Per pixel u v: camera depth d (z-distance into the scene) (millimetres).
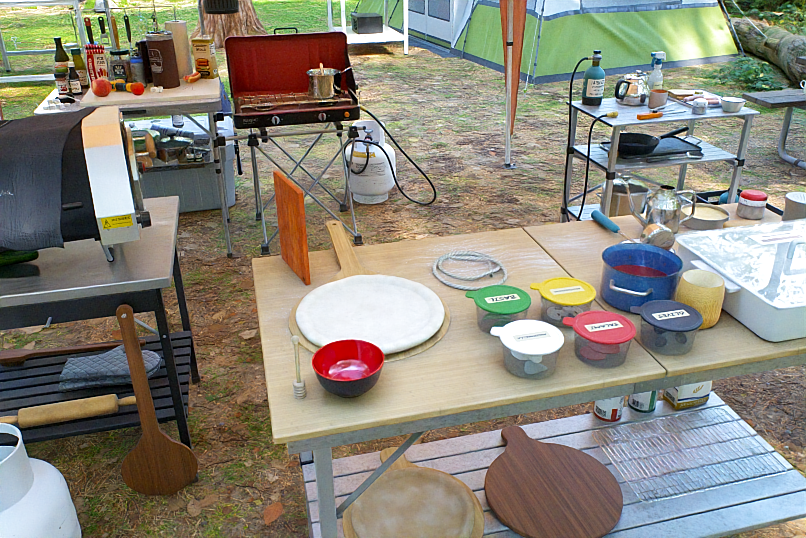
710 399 1945
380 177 4055
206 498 2053
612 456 1745
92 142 1721
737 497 1617
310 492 1648
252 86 3533
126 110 3069
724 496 1621
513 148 5119
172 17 12348
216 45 9253
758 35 8089
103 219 1700
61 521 1674
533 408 1137
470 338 1241
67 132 1732
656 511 1582
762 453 1723
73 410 1996
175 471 2016
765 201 1686
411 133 5507
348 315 1292
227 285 3249
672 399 1907
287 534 1929
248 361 2687
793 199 1557
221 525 1963
